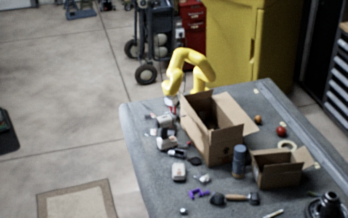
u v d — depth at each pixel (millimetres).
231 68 4156
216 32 4067
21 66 5310
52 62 5376
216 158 2654
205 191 2523
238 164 2537
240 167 2549
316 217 2261
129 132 2990
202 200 2468
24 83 5001
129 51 5353
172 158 2752
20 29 6132
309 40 4470
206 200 2468
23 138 4211
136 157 2795
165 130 2739
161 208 2424
